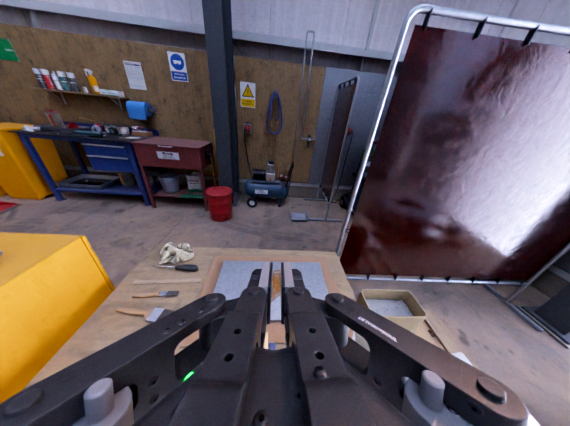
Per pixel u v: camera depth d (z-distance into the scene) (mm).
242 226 2397
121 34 2336
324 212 2962
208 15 1823
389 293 1105
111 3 2201
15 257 581
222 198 2279
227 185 2715
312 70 2433
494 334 1429
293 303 81
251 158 2966
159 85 2437
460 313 1563
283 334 653
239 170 3055
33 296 563
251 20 2326
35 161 2269
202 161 2342
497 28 2482
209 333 76
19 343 538
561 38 1972
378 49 2528
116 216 2332
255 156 2953
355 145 2942
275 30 2383
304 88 2528
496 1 2351
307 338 56
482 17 704
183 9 2251
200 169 2342
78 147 2767
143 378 55
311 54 2298
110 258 1731
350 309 78
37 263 569
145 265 870
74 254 672
